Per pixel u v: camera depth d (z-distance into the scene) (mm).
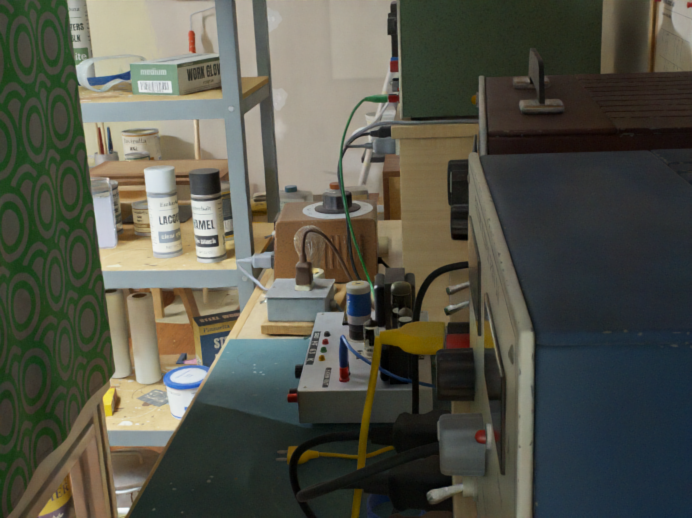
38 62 1164
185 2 4223
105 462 1429
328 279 1625
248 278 2002
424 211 1507
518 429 227
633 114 511
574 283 252
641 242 285
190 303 3045
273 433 1234
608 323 223
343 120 4312
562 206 330
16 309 1096
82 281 1301
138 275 2026
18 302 1102
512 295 242
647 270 259
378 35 4185
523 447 228
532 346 220
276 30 4221
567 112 527
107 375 1380
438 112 1488
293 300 1550
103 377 1367
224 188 2183
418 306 778
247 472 1141
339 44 4213
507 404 249
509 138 482
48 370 1168
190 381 2157
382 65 4222
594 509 232
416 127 1467
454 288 628
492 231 301
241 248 1983
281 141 4368
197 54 2128
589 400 224
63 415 1207
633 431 225
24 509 1160
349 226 1687
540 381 224
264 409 1302
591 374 222
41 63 1176
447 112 1488
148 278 2026
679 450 226
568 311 232
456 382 397
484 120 508
